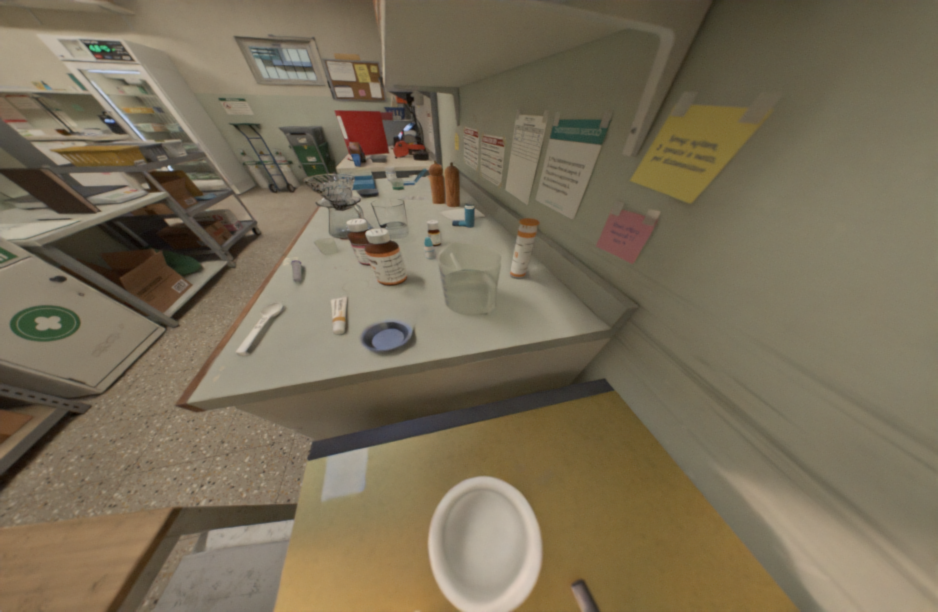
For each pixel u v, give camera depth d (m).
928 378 0.147
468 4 0.217
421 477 0.285
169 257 1.620
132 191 1.403
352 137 1.714
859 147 0.153
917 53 0.131
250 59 3.081
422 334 0.354
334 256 0.543
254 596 0.504
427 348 0.333
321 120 3.638
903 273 0.148
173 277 1.514
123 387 1.111
